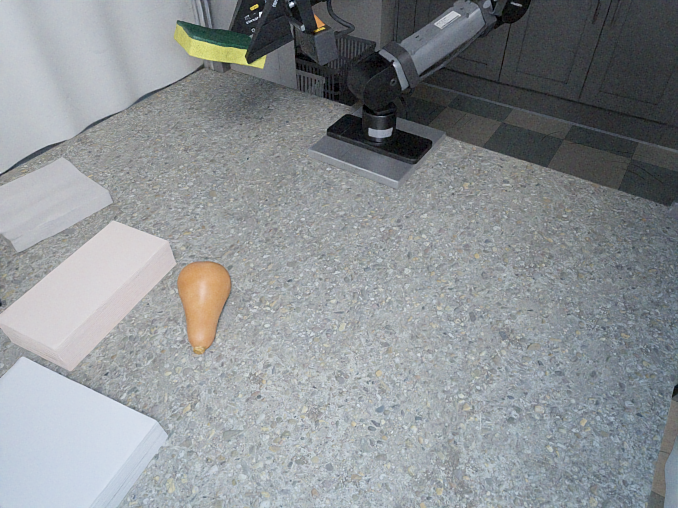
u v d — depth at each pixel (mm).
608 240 775
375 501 511
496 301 693
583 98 2406
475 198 851
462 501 510
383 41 2784
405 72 838
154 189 880
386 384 604
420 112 2674
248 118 1046
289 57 1787
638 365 619
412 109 2697
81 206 814
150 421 534
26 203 821
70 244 784
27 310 630
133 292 684
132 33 1042
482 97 2750
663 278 719
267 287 716
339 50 2829
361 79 838
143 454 528
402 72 841
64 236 797
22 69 887
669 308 681
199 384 607
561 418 571
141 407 587
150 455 539
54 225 792
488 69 2573
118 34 1015
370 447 550
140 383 609
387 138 917
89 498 478
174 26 1110
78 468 499
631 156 2365
